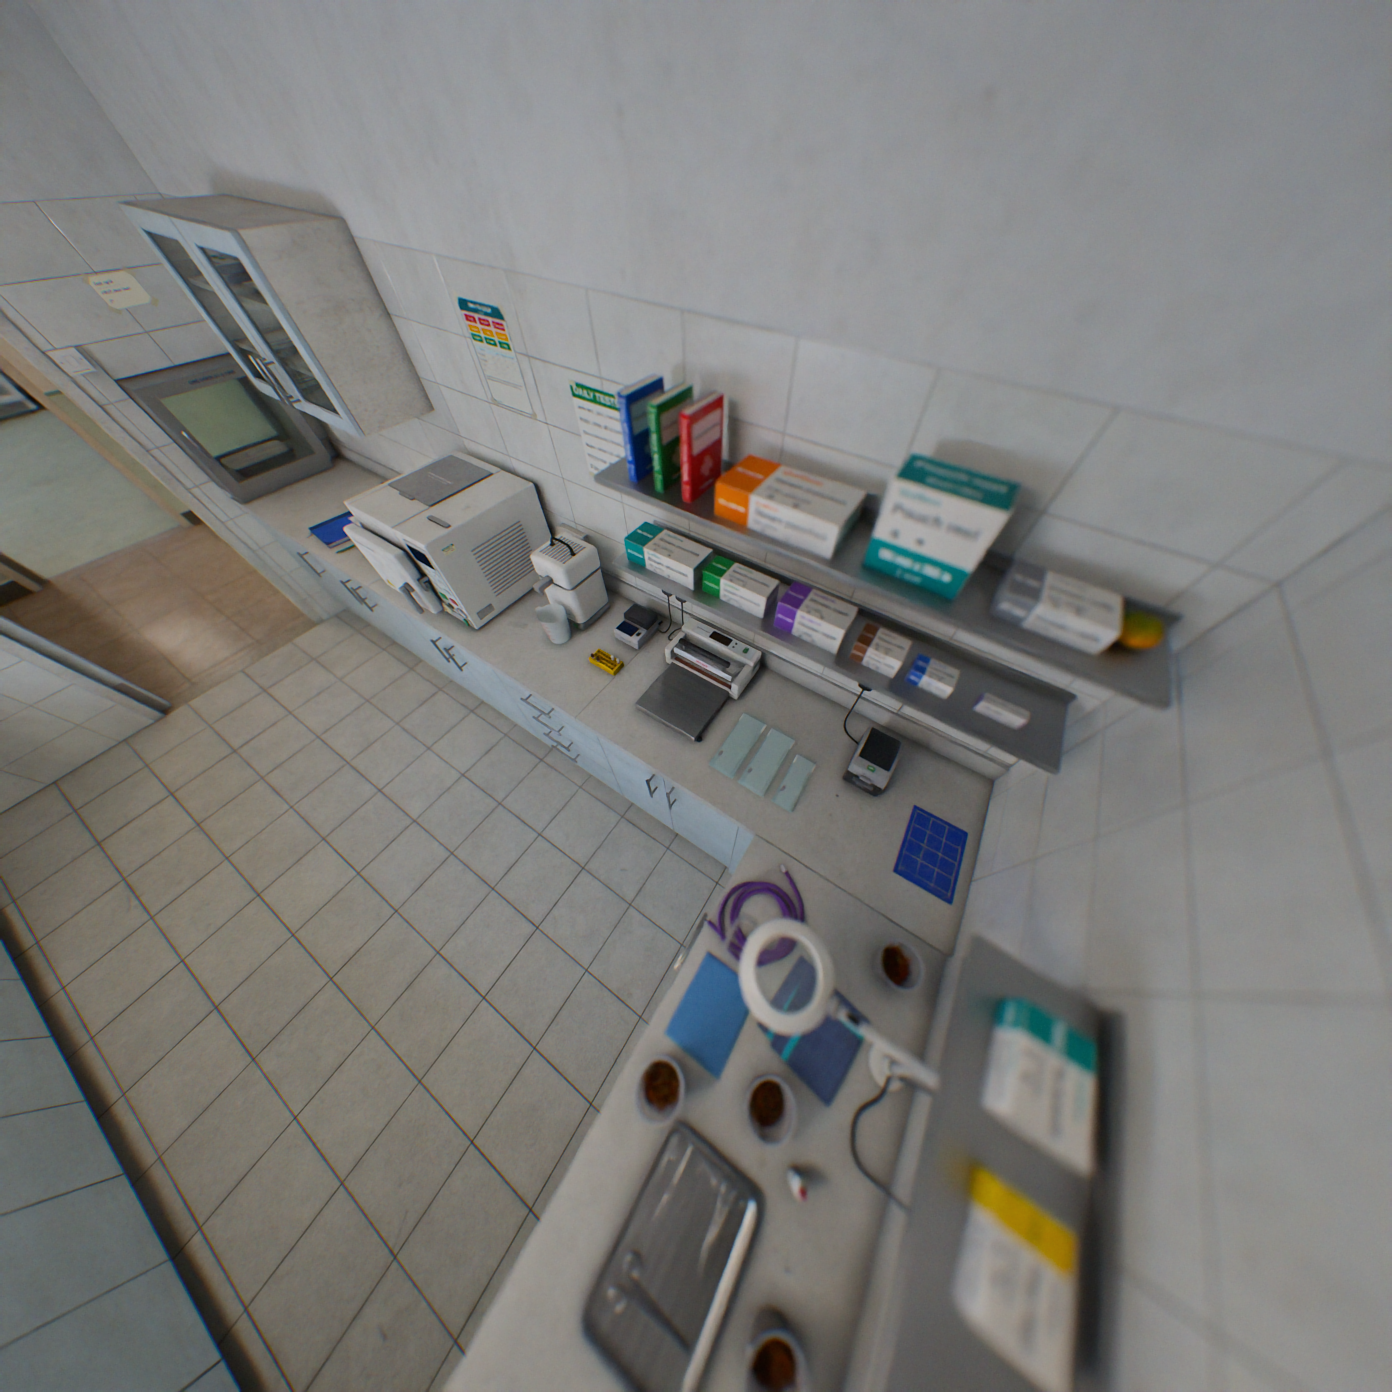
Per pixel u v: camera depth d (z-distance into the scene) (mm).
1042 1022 583
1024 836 1116
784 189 743
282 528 2188
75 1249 1180
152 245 1458
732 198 790
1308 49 451
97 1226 1245
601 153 852
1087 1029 634
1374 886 441
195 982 1769
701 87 713
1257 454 659
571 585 1616
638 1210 866
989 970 674
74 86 1550
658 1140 930
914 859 1297
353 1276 1341
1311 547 696
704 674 1652
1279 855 538
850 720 1592
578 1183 890
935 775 1468
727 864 1961
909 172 654
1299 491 662
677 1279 820
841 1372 765
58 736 2201
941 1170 544
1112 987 665
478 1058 1654
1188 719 787
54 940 1842
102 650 2786
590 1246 841
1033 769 1247
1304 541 696
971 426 830
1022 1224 482
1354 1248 347
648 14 689
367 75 994
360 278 1419
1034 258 646
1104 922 740
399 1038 1683
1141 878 713
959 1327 474
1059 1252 470
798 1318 798
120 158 1678
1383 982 403
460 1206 1432
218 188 1559
